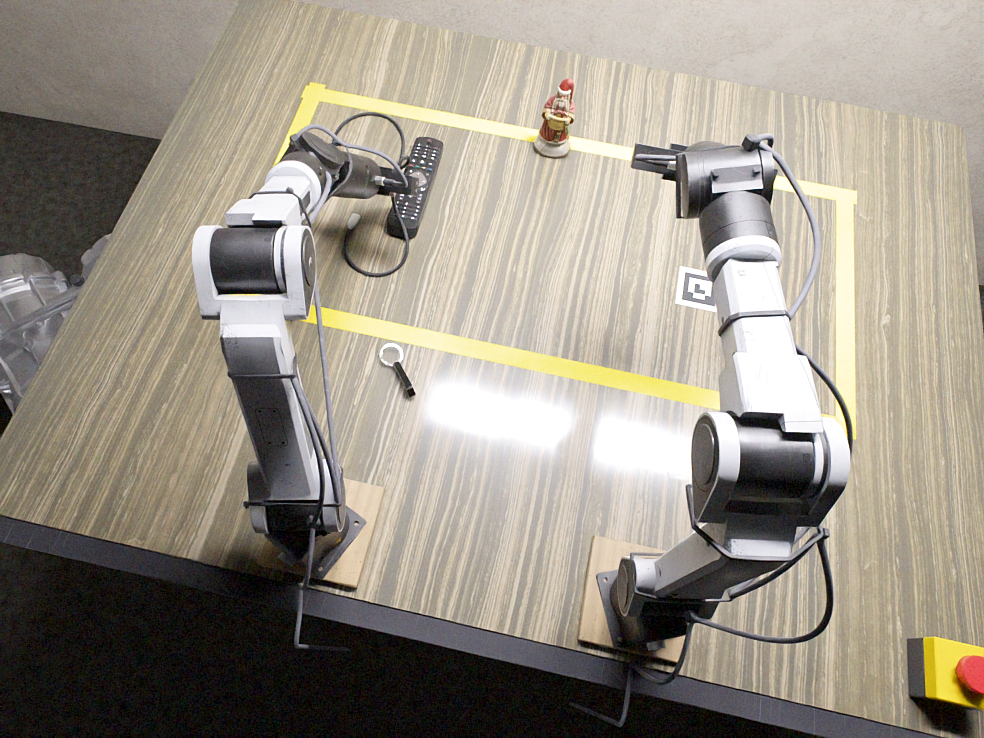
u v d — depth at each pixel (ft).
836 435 1.493
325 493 2.272
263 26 3.954
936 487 2.965
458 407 3.035
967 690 2.471
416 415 3.012
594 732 4.755
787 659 2.657
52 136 6.712
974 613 2.754
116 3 5.258
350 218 3.385
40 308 4.972
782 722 2.575
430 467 2.918
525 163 3.613
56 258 6.149
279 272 1.836
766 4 4.274
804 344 3.229
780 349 1.572
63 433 2.920
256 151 3.579
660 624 2.384
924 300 3.355
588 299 3.287
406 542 2.786
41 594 4.989
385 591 2.705
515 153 3.638
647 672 2.628
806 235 3.489
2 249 6.167
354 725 4.718
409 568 2.744
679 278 3.354
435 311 3.229
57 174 6.528
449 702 4.798
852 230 3.511
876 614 2.738
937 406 3.123
